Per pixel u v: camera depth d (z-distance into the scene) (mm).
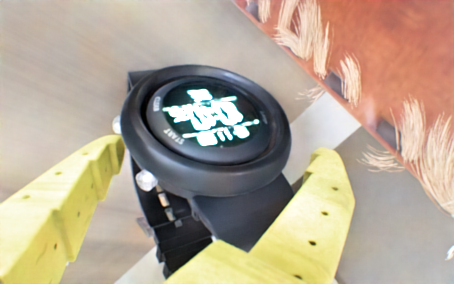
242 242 96
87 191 99
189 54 143
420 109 86
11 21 105
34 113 129
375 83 94
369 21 93
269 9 120
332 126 198
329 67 105
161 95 109
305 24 107
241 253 59
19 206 83
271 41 159
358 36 96
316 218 82
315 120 205
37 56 115
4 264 68
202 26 137
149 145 94
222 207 96
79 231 94
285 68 176
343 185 93
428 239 152
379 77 93
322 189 91
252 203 99
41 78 121
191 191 94
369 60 95
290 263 70
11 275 68
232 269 55
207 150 98
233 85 124
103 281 236
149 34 129
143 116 104
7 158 137
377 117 95
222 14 137
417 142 85
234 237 94
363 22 95
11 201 85
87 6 112
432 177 82
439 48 80
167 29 131
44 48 115
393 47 89
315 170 98
